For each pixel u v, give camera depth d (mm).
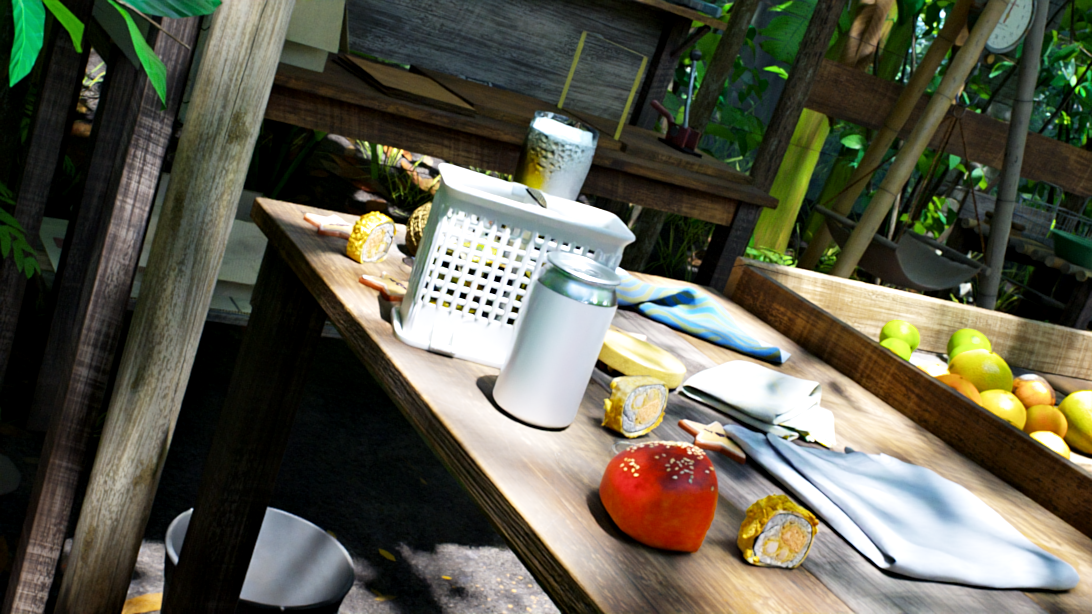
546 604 2373
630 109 3351
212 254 1388
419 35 2982
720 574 783
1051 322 4747
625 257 4302
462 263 990
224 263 2524
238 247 2536
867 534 914
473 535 2543
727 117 4675
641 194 2797
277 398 1281
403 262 1195
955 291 6508
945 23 3392
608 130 2929
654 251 5063
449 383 946
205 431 2582
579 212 1057
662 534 770
